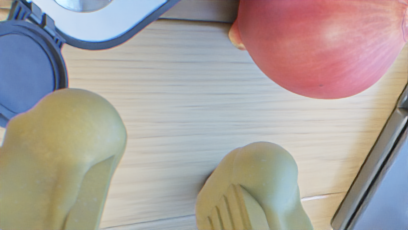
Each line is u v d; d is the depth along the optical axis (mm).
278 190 144
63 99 118
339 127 392
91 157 121
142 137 309
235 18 284
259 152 142
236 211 142
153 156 323
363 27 234
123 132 127
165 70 285
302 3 229
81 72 262
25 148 117
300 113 361
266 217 142
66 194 114
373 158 426
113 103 284
